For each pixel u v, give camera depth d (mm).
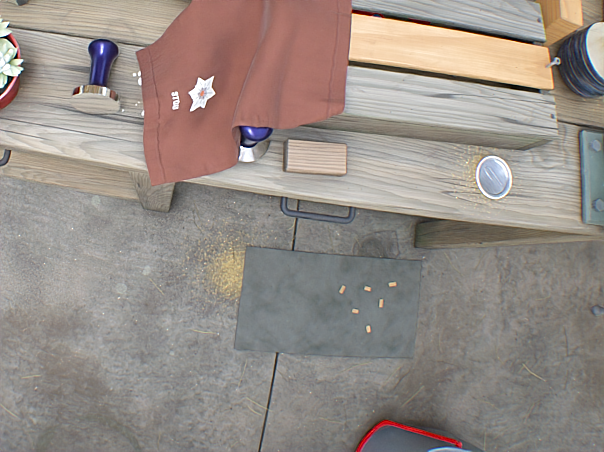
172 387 1286
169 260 1388
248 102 499
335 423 1245
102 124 592
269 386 1283
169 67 568
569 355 1267
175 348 1318
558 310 1309
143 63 605
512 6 559
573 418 1211
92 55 585
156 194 982
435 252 1379
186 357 1310
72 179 1246
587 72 538
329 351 1303
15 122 593
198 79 558
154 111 547
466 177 569
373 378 1279
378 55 539
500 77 532
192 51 564
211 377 1293
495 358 1277
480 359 1279
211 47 569
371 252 1385
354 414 1250
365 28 548
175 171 573
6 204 1433
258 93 501
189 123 575
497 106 521
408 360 1289
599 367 1251
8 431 1245
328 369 1292
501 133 517
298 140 566
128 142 586
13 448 1230
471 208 558
